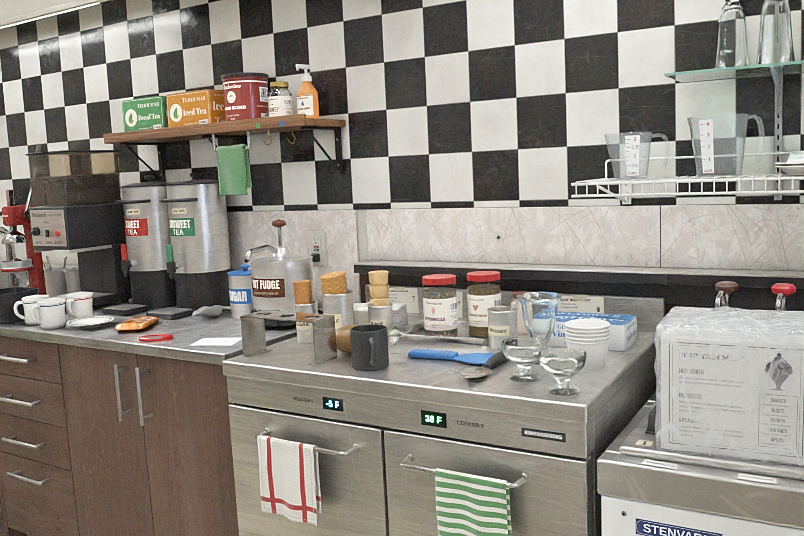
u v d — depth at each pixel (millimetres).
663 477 1340
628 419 1679
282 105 2355
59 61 3092
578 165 2039
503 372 1650
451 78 2197
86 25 2979
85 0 2550
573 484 1440
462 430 1553
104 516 2363
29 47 3183
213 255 2554
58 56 3091
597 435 1478
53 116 3156
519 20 2070
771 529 1262
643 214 1962
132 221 2646
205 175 2748
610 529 1410
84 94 3036
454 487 1520
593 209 2028
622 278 1927
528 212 2124
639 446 1406
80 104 3059
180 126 2490
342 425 1710
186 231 2523
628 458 1395
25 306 2452
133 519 2288
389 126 2325
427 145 2266
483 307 1977
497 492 1470
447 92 2210
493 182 2172
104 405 2287
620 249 2005
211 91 2514
